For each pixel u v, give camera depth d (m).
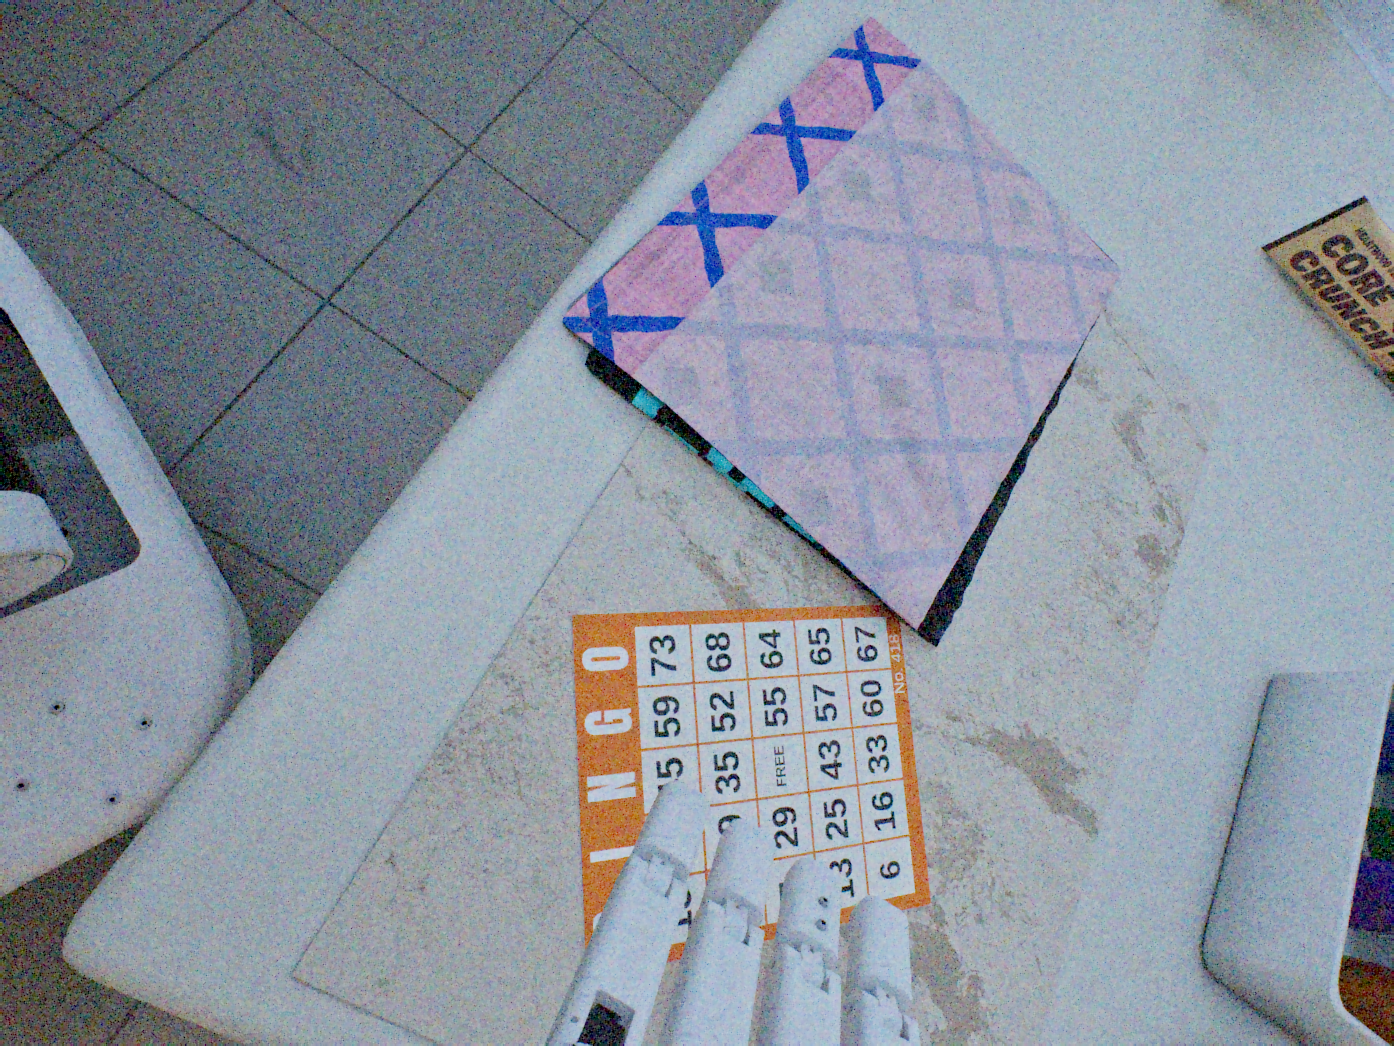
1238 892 0.390
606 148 1.220
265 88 1.034
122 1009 0.795
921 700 0.354
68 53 0.951
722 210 0.359
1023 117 0.467
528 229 1.141
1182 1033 0.376
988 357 0.397
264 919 0.245
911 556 0.354
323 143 1.049
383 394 1.014
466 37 1.164
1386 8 0.688
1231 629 0.448
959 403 0.383
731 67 0.397
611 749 0.295
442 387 1.046
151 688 0.542
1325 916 0.354
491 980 0.265
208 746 0.255
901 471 0.361
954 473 0.373
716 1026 0.154
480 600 0.289
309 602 0.933
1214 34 0.570
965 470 0.376
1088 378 0.441
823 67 0.403
